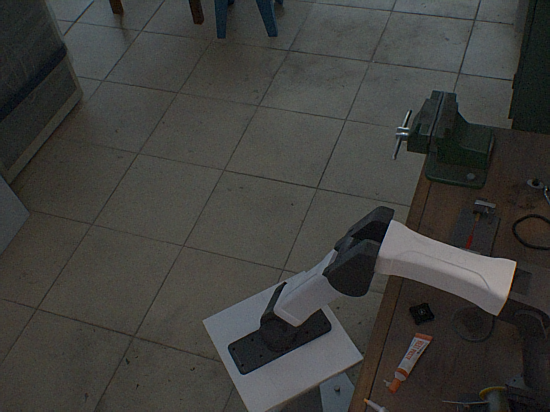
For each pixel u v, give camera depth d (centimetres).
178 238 262.9
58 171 294.1
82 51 348.9
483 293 92.8
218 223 265.3
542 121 269.6
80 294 251.0
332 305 235.9
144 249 261.2
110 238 266.7
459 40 320.4
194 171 284.9
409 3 343.6
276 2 356.6
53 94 302.0
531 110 267.5
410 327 128.5
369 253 94.0
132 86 325.9
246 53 332.4
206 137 297.4
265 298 141.4
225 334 137.0
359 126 291.0
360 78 310.9
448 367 122.5
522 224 140.8
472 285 92.9
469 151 146.4
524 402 99.7
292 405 145.7
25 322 245.8
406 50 320.1
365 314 232.2
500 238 139.1
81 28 362.4
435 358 123.9
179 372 226.1
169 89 321.3
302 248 253.0
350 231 105.3
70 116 316.8
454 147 147.0
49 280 256.8
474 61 309.6
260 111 304.2
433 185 150.2
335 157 280.9
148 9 366.8
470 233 138.8
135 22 360.2
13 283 257.8
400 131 153.6
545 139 155.1
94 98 323.3
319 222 260.0
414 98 298.3
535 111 267.2
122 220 272.0
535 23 239.3
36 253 266.0
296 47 331.0
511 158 152.6
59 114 309.1
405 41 324.5
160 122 307.0
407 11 339.5
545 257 135.0
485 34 321.0
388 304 132.2
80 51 349.1
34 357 236.1
